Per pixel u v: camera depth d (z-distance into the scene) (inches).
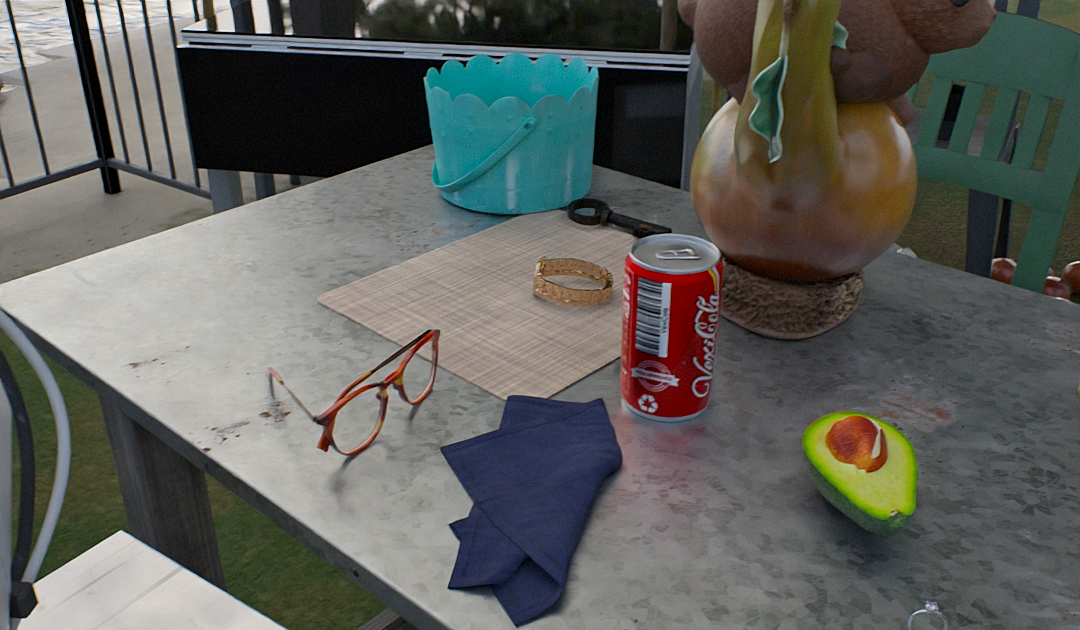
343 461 27.13
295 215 42.28
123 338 33.14
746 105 28.77
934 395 29.78
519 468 26.64
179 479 38.41
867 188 30.44
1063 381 30.41
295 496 25.83
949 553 23.78
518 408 29.14
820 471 24.37
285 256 38.69
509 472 26.49
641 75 58.50
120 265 38.08
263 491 26.02
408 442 27.88
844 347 32.29
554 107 39.95
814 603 22.38
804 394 29.88
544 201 41.96
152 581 23.70
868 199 30.54
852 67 28.59
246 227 41.20
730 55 30.88
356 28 64.19
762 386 30.28
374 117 63.18
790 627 21.76
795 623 21.86
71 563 24.26
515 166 40.87
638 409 28.74
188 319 34.27
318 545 24.77
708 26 31.14
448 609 22.30
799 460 27.02
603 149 60.95
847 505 23.52
